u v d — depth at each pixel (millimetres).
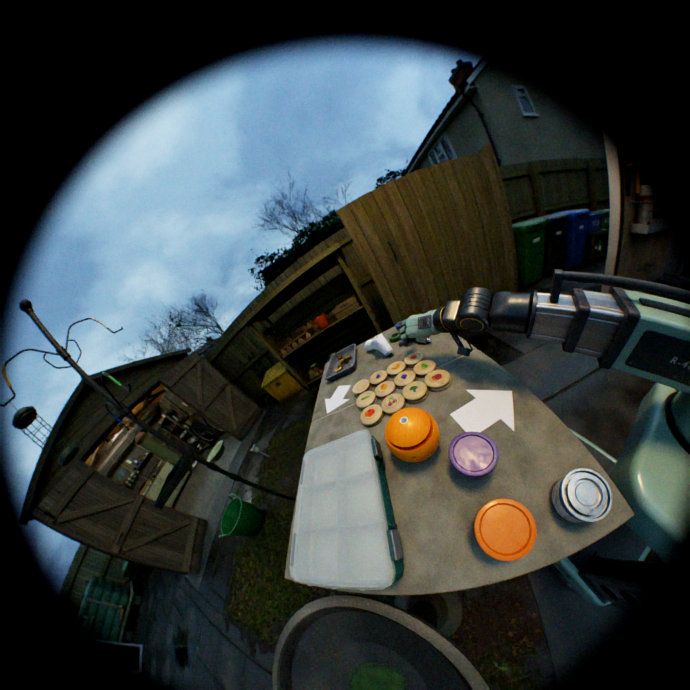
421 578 149
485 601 337
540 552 97
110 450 1920
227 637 461
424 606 350
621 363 85
